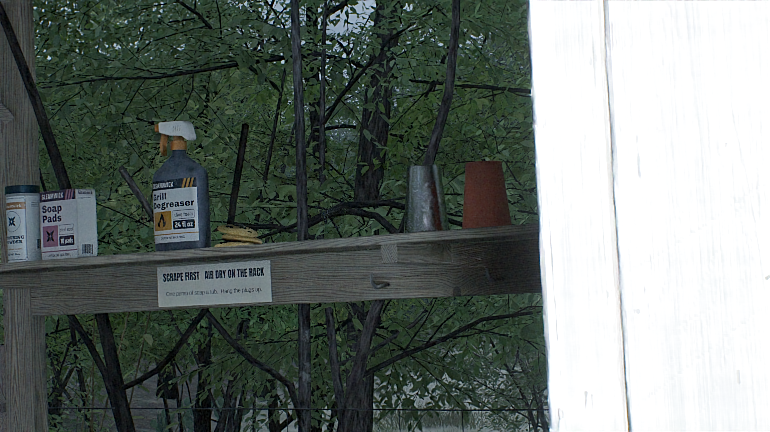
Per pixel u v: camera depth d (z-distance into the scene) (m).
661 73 0.286
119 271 3.197
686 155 0.283
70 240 3.096
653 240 0.286
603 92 0.293
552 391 0.297
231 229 2.902
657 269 0.285
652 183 0.286
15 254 3.176
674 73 0.284
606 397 0.290
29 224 3.184
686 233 0.282
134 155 5.459
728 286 0.278
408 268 2.810
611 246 0.291
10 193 3.184
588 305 0.293
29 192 3.187
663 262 0.285
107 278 3.215
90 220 3.121
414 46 5.418
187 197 2.935
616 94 0.291
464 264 2.746
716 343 0.279
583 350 0.293
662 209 0.285
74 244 3.089
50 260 3.032
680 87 0.284
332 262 2.903
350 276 2.880
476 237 2.508
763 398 0.274
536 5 0.300
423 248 2.670
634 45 0.289
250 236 2.907
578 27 0.295
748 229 0.276
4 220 3.384
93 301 3.235
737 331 0.277
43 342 3.361
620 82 0.290
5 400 3.625
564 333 0.296
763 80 0.275
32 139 3.377
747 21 0.277
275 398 13.481
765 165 0.275
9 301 3.370
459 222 4.381
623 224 0.289
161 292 3.130
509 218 2.582
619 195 0.290
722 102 0.279
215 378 6.279
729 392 0.277
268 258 2.986
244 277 3.014
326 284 2.909
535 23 0.300
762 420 0.274
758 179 0.275
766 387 0.274
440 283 2.772
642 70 0.288
